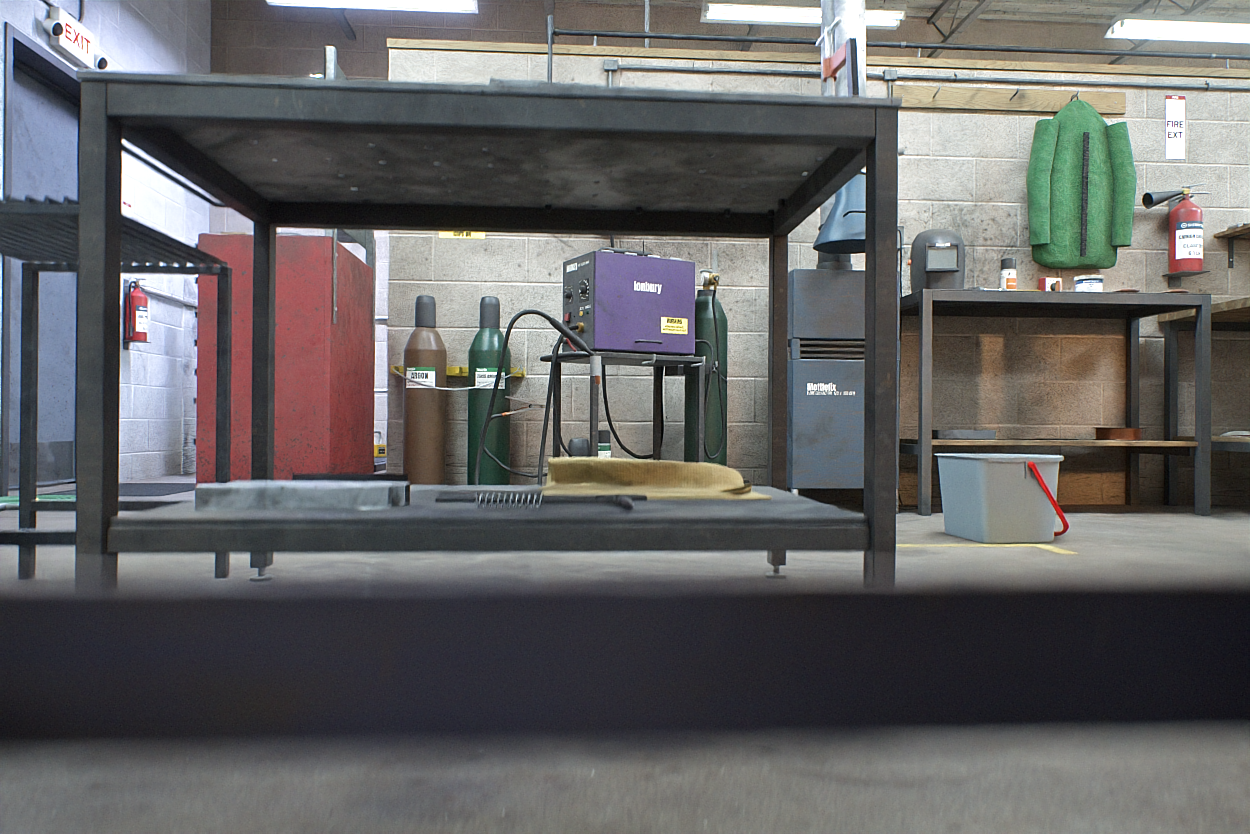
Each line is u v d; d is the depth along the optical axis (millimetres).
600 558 2366
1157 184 4164
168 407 5815
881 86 4074
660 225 2064
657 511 1471
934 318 4086
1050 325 4124
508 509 1488
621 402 3982
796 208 1869
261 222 1995
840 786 883
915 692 211
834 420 3581
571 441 3543
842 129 1377
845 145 1417
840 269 3694
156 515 1356
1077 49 4205
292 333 3091
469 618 203
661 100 1358
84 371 1296
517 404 3950
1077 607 214
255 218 1956
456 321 3932
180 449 6002
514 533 1350
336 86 1319
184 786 872
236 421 3076
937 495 4082
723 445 3686
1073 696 213
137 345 5395
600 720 205
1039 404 4118
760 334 4028
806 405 3573
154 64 5589
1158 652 215
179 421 5980
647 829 786
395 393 3912
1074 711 213
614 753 967
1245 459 4188
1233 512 3793
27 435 2009
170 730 199
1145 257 4161
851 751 978
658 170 1740
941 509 3831
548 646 205
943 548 2608
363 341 3590
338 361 3209
